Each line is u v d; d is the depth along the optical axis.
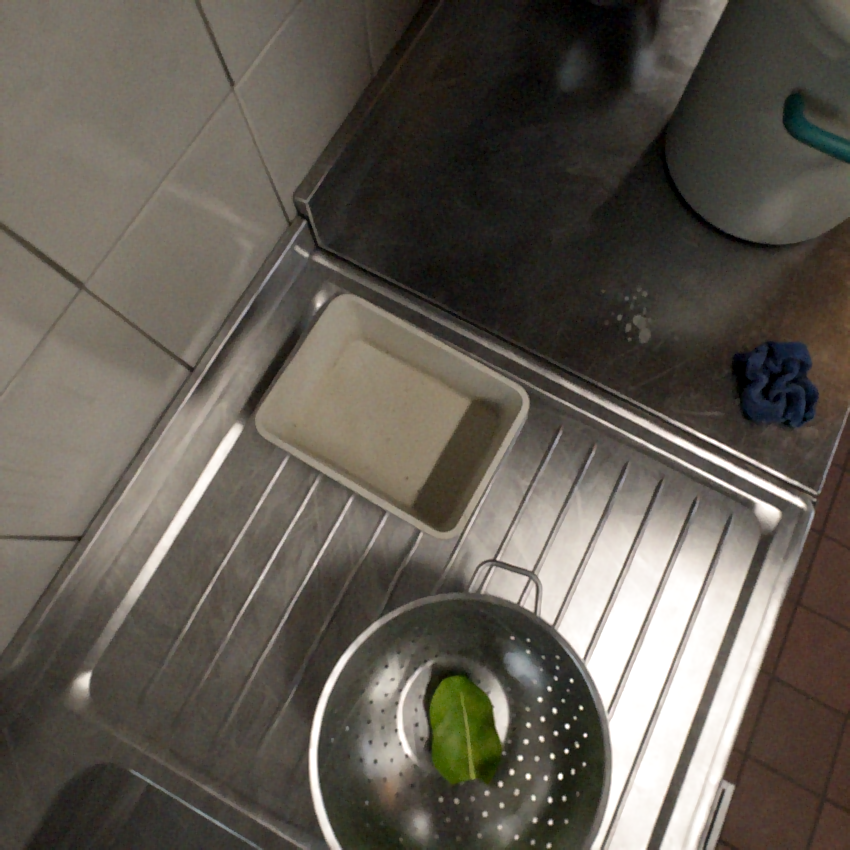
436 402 0.648
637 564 0.617
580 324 0.675
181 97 0.396
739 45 0.537
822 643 1.432
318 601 0.597
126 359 0.478
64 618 0.557
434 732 0.542
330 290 0.674
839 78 0.471
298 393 0.602
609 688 0.587
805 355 0.633
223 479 0.623
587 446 0.647
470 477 0.627
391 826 0.499
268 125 0.505
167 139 0.402
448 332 0.667
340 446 0.632
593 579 0.612
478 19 0.777
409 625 0.538
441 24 0.700
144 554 0.595
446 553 0.613
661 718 0.581
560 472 0.639
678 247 0.704
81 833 0.643
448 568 0.607
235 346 0.617
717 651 0.599
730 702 0.582
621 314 0.680
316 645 0.584
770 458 0.644
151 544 0.598
